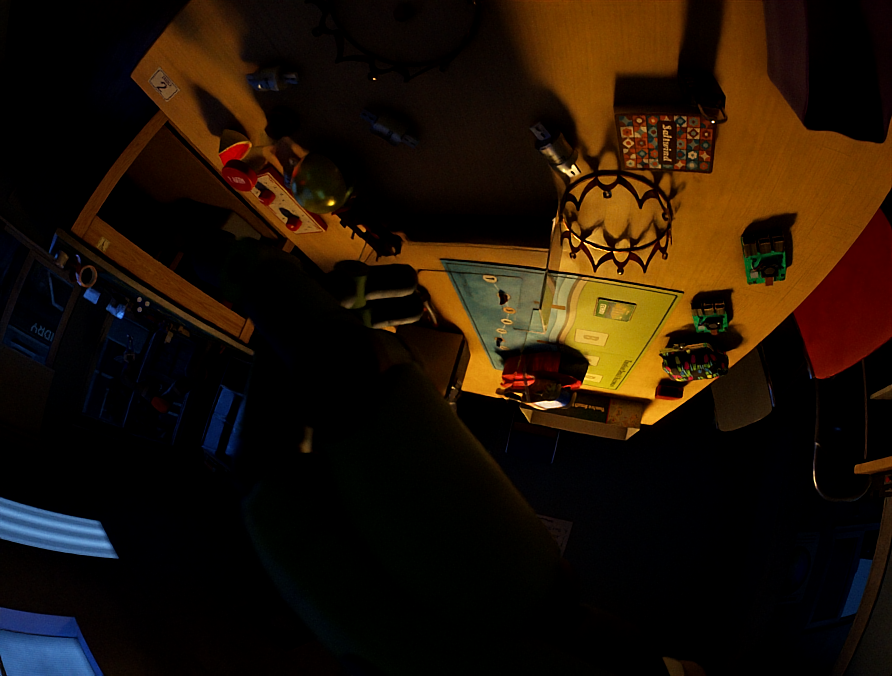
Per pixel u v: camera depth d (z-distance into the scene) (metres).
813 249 0.226
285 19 0.203
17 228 1.302
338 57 0.215
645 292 0.446
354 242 0.579
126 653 0.653
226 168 0.282
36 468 1.383
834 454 1.466
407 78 0.228
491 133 0.297
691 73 0.157
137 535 1.782
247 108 0.320
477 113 0.279
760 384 0.660
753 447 1.881
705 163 0.214
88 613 0.694
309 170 0.335
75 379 2.129
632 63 0.179
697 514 1.877
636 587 1.814
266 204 0.468
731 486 1.846
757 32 0.098
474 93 0.258
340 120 0.324
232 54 0.241
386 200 0.446
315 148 0.375
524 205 0.380
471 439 0.057
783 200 0.207
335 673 1.395
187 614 1.298
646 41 0.157
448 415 0.058
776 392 1.542
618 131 0.229
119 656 0.598
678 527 1.896
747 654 0.915
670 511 1.973
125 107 1.129
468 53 0.220
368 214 0.446
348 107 0.304
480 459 0.054
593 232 0.380
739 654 0.952
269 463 0.058
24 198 1.279
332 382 0.057
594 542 2.087
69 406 2.049
